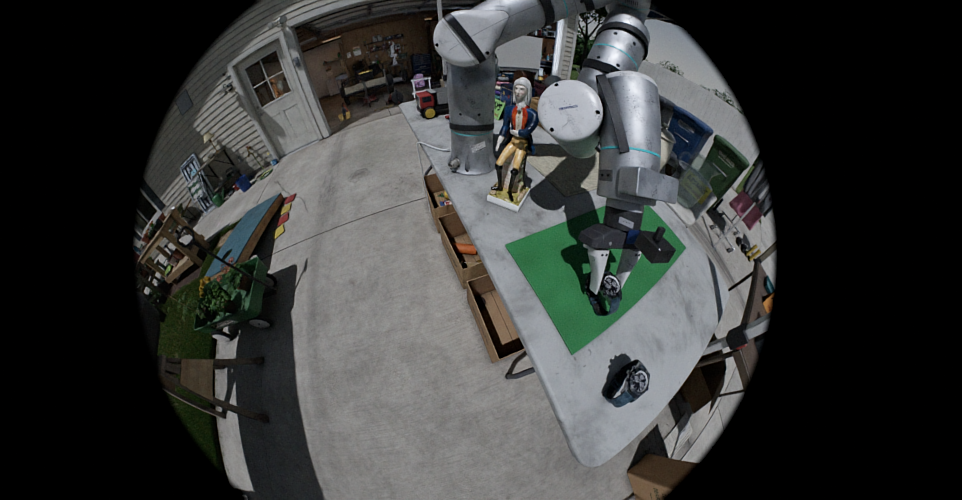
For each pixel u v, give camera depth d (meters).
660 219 0.443
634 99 0.151
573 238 0.419
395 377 0.906
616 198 0.217
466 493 0.545
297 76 1.844
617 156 0.199
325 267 1.312
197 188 1.840
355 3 1.301
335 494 0.487
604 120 0.203
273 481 0.430
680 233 0.413
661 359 0.246
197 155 1.615
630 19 0.121
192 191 1.796
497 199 0.482
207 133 1.449
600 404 0.231
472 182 0.551
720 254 1.090
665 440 0.464
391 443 0.706
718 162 1.031
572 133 0.227
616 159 0.202
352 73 5.136
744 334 0.138
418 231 1.439
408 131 2.528
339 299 1.167
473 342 0.996
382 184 1.809
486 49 0.256
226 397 0.691
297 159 2.561
